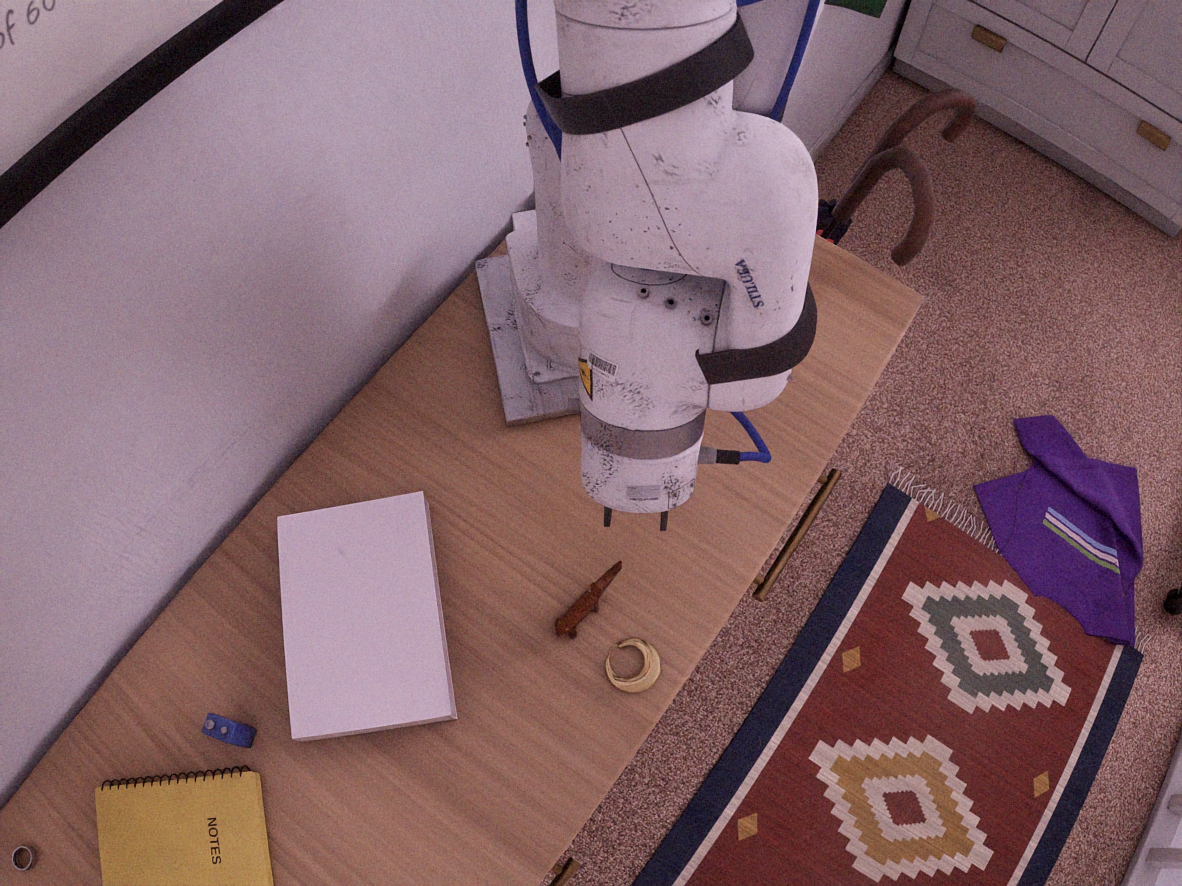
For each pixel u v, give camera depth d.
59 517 0.517
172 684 0.634
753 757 1.344
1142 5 1.438
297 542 0.663
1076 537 1.501
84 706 0.624
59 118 0.352
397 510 0.673
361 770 0.606
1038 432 1.605
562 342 0.701
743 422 0.523
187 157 0.453
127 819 0.573
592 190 0.364
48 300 0.420
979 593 1.458
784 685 1.397
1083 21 1.571
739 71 0.320
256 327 0.601
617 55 0.308
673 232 0.363
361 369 0.766
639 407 0.452
